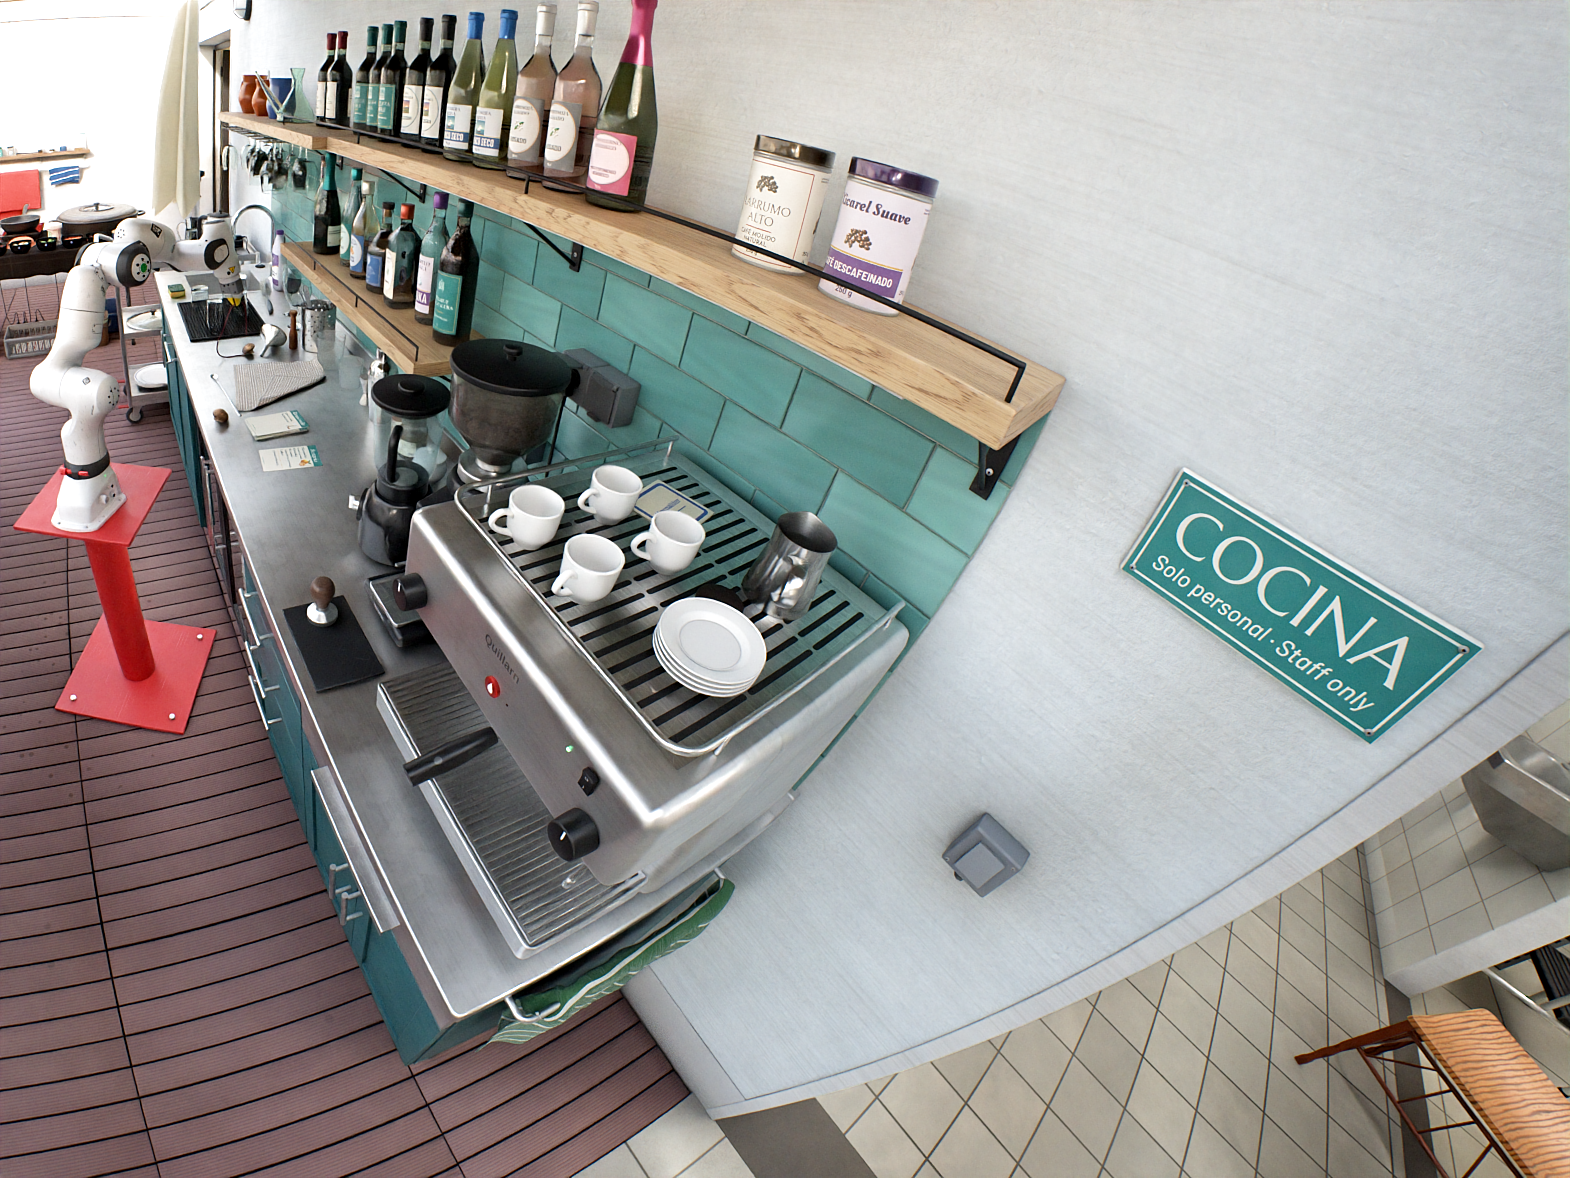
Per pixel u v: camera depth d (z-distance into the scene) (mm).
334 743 903
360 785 841
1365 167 162
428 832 779
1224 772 262
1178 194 301
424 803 820
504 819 735
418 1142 852
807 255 597
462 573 656
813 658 542
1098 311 390
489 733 659
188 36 3023
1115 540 386
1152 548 347
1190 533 314
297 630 1097
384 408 1116
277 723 1527
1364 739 163
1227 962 710
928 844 555
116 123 5098
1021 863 421
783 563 582
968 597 539
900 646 562
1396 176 145
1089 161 370
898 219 464
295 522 1378
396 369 1722
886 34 530
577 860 645
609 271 1037
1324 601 204
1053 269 425
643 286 966
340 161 2072
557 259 1152
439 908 680
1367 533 181
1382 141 149
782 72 669
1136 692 353
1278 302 237
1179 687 314
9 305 4959
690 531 660
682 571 661
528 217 853
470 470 1037
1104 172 359
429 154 1270
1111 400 387
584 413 1147
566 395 1089
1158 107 298
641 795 426
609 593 628
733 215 793
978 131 467
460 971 605
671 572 646
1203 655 297
